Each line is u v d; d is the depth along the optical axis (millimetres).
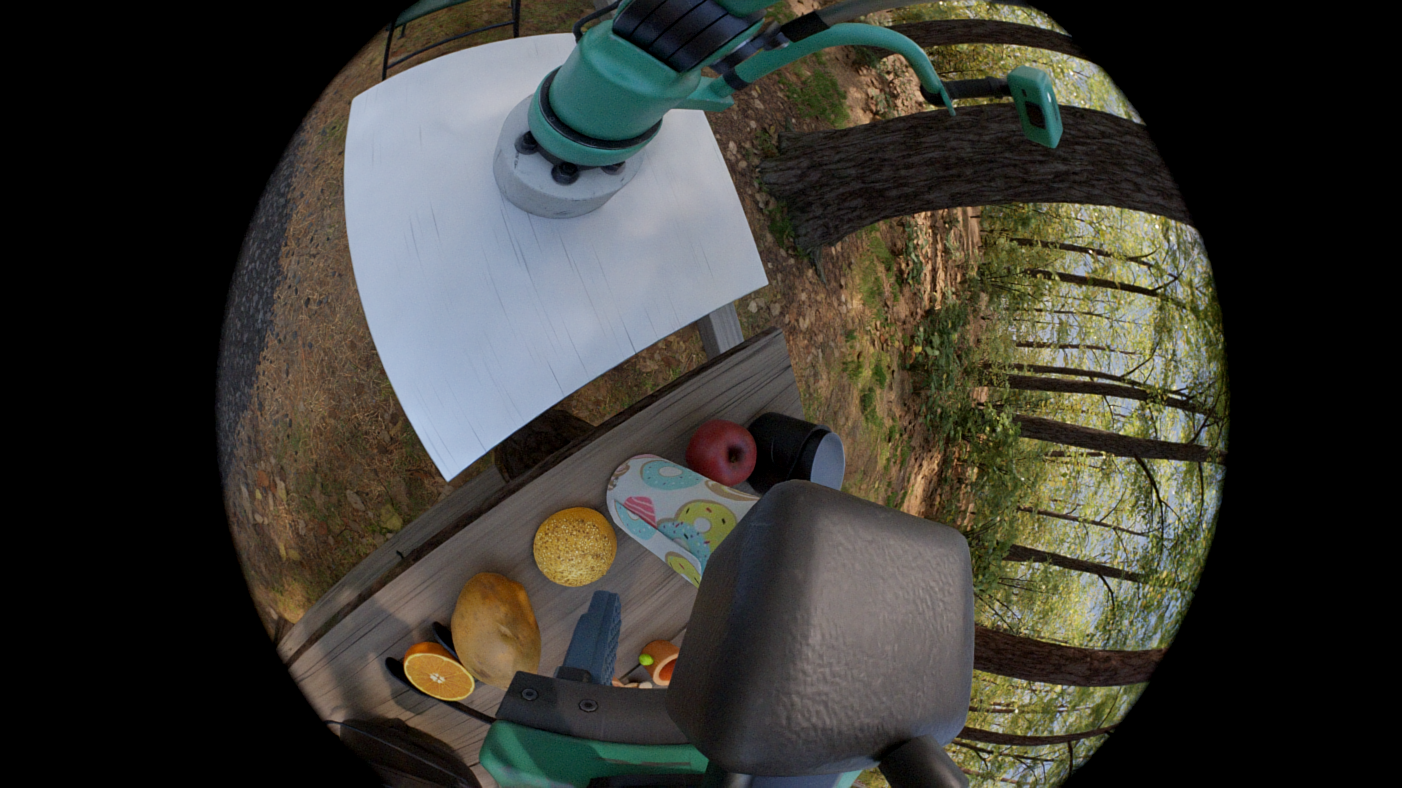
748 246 416
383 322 156
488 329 226
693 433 340
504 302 232
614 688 56
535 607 233
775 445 347
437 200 165
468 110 148
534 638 180
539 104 131
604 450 276
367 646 96
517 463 664
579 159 179
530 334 253
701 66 113
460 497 515
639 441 299
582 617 96
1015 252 5087
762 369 400
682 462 335
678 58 103
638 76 116
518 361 249
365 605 110
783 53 169
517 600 186
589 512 250
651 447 309
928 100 217
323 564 331
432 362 194
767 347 403
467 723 151
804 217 1539
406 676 111
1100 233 4782
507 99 171
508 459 767
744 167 1356
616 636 101
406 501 619
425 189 152
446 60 90
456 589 182
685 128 320
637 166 248
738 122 1289
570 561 222
